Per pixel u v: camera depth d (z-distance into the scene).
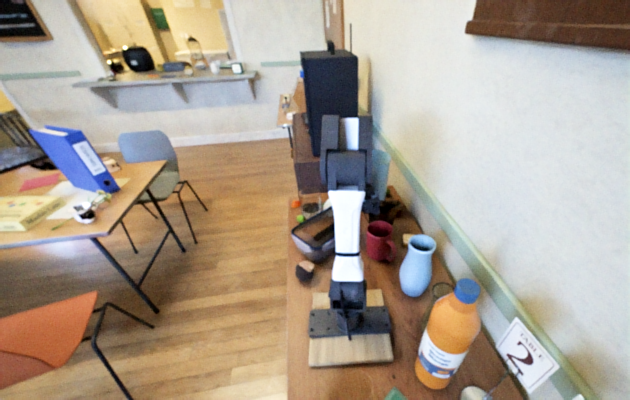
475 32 0.520
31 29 2.792
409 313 0.671
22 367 0.865
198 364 1.400
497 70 0.509
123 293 1.773
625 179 0.325
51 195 1.386
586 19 0.328
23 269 1.962
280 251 2.060
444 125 0.727
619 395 0.365
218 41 6.262
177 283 1.831
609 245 0.353
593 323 0.388
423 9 0.758
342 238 0.500
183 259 2.012
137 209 2.553
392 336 0.624
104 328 1.574
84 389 1.316
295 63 3.415
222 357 1.427
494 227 0.577
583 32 0.328
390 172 1.267
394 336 0.624
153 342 1.500
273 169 3.164
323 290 0.732
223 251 2.072
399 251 0.846
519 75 0.460
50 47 2.913
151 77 3.109
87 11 7.154
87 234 1.133
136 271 1.925
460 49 0.614
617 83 0.321
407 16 0.866
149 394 1.293
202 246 2.122
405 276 0.668
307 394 0.532
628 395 0.354
